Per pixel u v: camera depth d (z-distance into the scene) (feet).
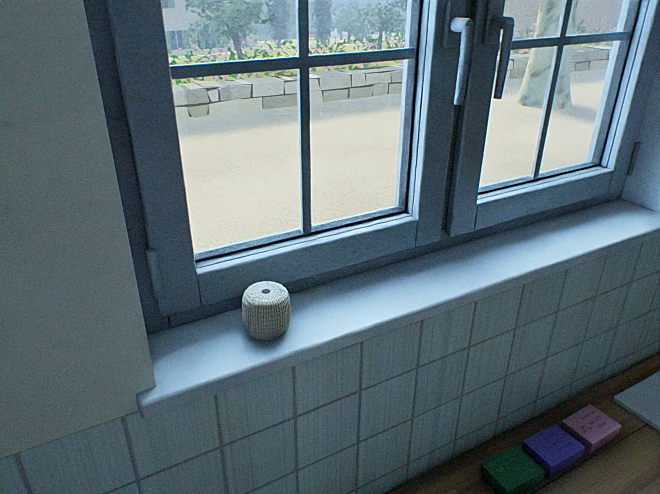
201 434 2.686
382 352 3.121
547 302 3.784
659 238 4.211
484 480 3.735
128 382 2.353
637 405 4.333
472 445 4.077
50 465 2.330
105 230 2.033
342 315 2.942
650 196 4.253
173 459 2.662
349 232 3.123
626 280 4.224
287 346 2.698
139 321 2.259
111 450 2.456
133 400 2.404
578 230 3.917
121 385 2.342
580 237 3.813
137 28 2.115
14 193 1.829
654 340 4.952
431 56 2.870
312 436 3.114
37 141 1.800
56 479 2.373
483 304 3.419
